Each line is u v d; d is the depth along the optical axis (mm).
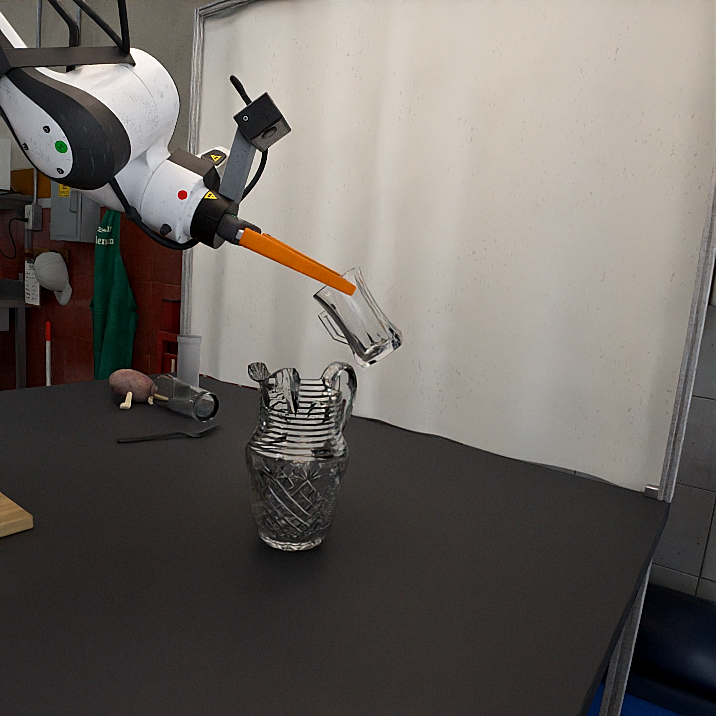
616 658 904
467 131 1051
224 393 1353
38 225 2714
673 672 973
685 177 834
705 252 807
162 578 542
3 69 455
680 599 1059
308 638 472
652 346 879
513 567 624
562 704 416
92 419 1046
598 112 908
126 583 528
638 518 791
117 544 599
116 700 383
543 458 1011
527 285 991
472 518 748
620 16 875
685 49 821
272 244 595
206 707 386
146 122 541
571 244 950
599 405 953
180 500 726
